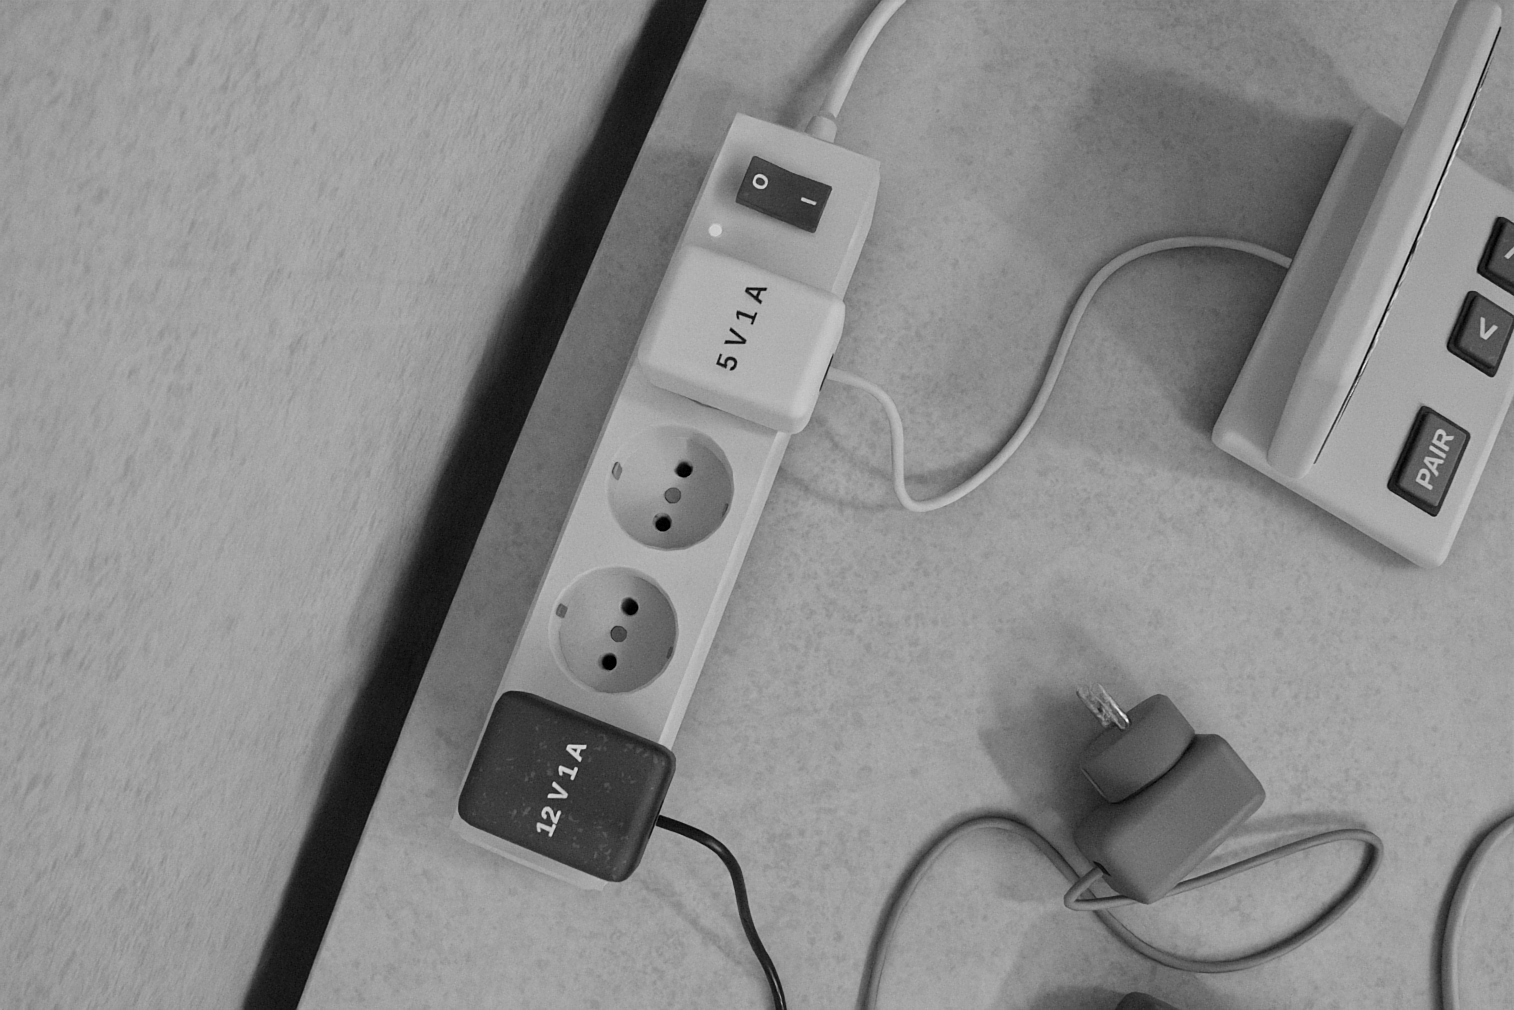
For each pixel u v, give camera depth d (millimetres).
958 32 512
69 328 238
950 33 512
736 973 453
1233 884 455
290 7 273
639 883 459
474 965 455
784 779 464
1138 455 482
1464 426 462
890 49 511
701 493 456
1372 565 473
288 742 437
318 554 407
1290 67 508
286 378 341
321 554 410
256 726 403
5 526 238
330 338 359
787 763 465
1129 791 429
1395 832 456
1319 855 456
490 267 471
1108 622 472
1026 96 507
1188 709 466
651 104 603
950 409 486
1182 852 417
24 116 203
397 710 555
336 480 401
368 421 410
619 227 500
